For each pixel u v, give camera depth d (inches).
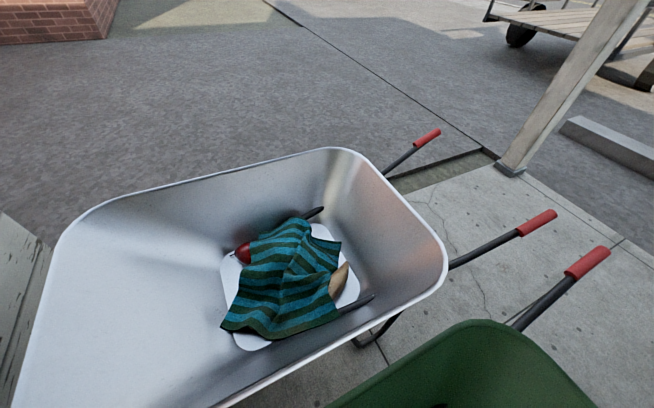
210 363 24.15
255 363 23.50
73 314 20.41
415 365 18.98
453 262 31.16
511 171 68.81
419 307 43.79
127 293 24.07
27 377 16.68
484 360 21.26
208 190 31.25
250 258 31.64
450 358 21.13
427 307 43.86
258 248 31.14
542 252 53.15
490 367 21.19
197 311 27.25
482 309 44.13
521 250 53.22
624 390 36.98
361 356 38.21
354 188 35.85
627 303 46.31
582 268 27.00
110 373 19.33
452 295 45.60
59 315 19.82
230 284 31.41
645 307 45.96
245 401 33.85
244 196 33.45
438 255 25.31
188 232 31.80
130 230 28.03
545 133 61.52
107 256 25.30
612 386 37.24
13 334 23.67
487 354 21.10
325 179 37.57
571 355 39.82
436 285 22.76
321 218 38.83
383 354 38.54
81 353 19.09
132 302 23.80
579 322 43.46
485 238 54.91
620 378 38.00
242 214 34.16
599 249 27.69
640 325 43.65
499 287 47.16
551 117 57.68
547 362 19.06
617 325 43.45
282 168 34.43
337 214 37.90
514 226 57.72
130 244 27.51
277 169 34.17
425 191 64.25
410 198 62.22
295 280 28.97
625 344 41.38
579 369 38.54
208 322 27.17
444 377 21.83
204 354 24.58
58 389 17.11
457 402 22.64
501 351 20.69
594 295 47.05
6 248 25.69
